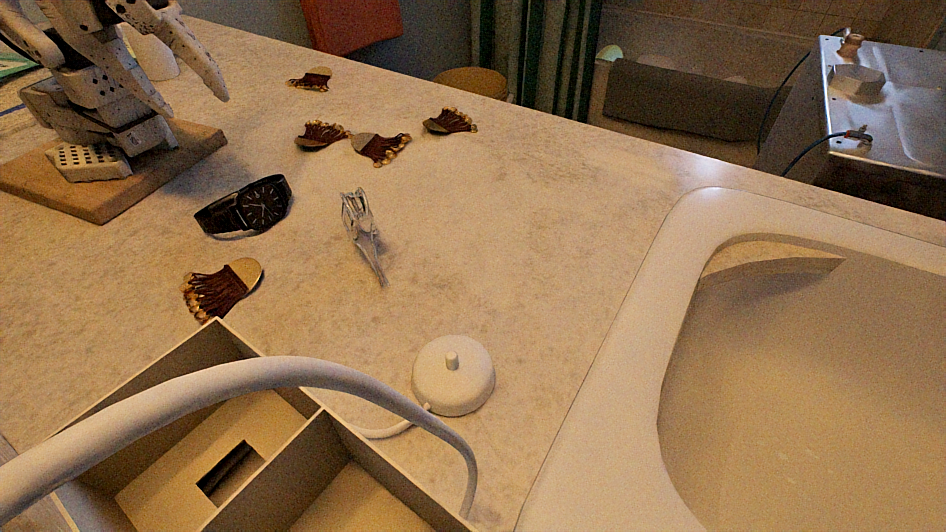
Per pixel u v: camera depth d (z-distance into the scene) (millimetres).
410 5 1592
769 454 396
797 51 2001
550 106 1944
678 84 1715
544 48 1803
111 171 418
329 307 337
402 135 507
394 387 290
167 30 308
